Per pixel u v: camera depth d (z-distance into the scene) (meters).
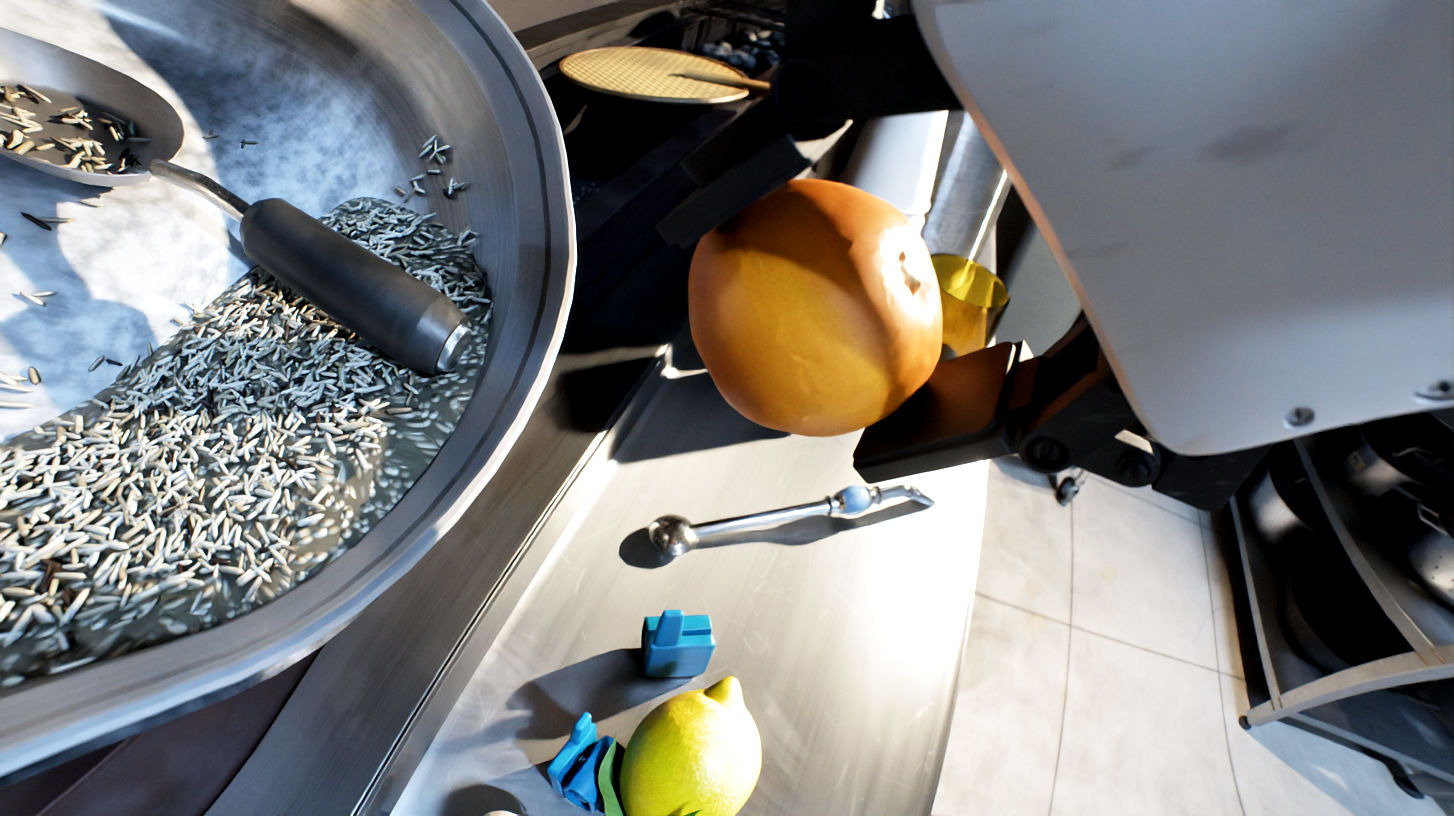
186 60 0.239
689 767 0.241
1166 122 0.066
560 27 0.706
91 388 0.169
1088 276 0.090
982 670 1.404
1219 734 1.296
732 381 0.141
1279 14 0.051
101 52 0.215
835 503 0.414
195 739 0.187
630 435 0.446
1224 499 0.116
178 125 0.204
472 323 0.235
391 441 0.189
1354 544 1.195
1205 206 0.069
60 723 0.084
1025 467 1.919
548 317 0.218
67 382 0.165
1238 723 1.324
